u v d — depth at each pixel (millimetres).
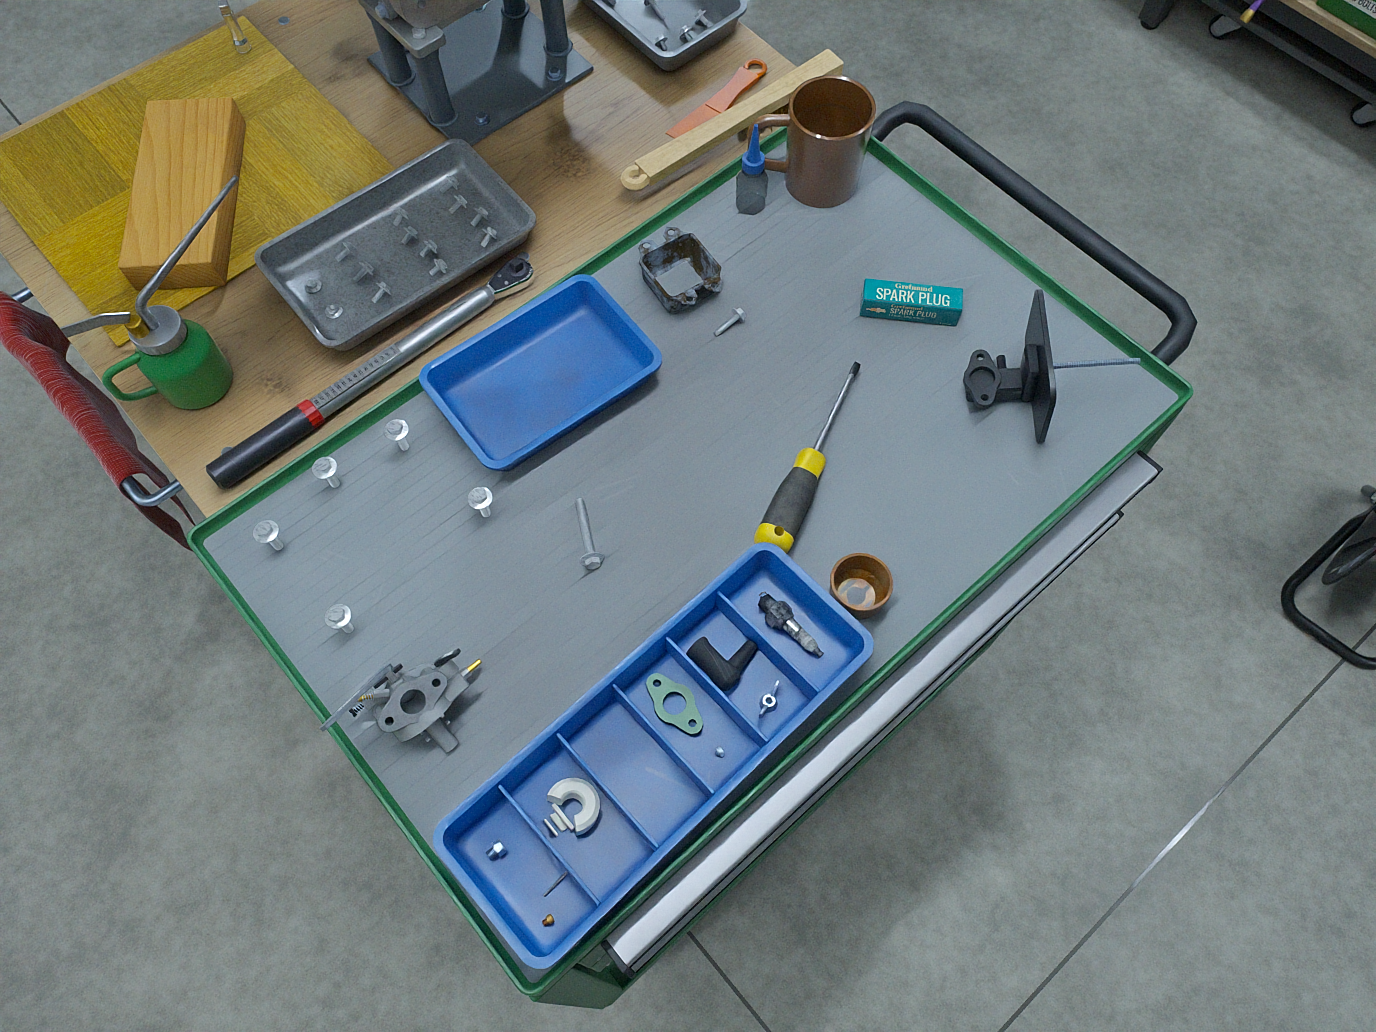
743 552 903
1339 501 1860
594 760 826
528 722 841
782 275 1028
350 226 1096
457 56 1211
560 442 950
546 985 748
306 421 989
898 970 1542
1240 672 1729
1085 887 1589
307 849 1618
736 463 940
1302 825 1627
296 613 881
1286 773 1660
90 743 1690
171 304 1069
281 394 1027
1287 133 2221
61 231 1108
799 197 1060
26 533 1847
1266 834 1622
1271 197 2150
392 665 862
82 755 1682
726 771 822
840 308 1011
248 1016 1522
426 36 1075
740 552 902
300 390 1029
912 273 1028
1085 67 2308
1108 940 1558
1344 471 1885
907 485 929
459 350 952
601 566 898
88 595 1797
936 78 2298
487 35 1225
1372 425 1924
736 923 1569
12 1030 1519
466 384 974
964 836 1621
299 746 1685
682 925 888
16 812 1646
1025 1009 1520
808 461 912
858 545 905
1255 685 1720
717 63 1213
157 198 1078
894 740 1684
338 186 1134
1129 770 1663
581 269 1018
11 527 1852
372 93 1195
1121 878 1595
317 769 1670
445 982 1538
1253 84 2281
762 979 1537
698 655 842
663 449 946
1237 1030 1509
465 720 842
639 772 822
